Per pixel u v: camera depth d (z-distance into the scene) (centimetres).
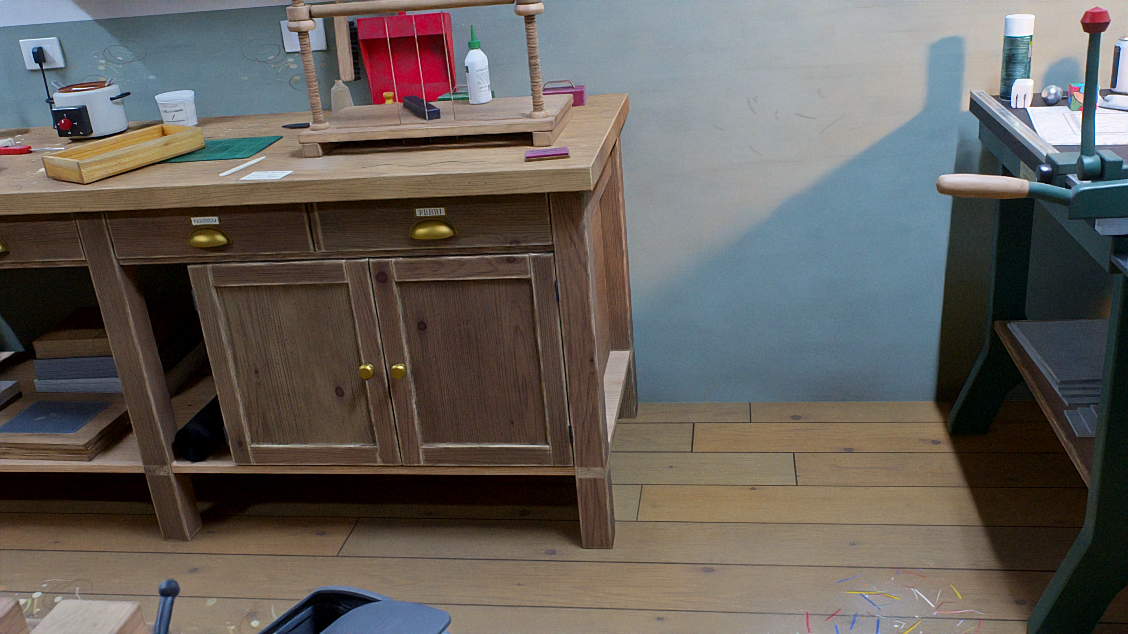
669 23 254.6
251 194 206.4
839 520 233.7
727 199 269.3
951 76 249.4
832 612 204.7
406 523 247.7
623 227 266.4
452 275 211.0
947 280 268.7
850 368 282.2
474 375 220.0
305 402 229.1
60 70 283.8
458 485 262.0
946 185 152.4
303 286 218.0
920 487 243.4
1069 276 263.5
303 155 220.9
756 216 269.9
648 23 255.3
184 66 277.9
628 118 265.1
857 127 257.3
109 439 253.2
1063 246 260.9
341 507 257.0
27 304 314.8
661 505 245.6
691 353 287.6
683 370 290.0
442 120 219.7
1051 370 217.5
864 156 259.8
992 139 229.0
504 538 238.3
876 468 252.8
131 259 222.0
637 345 289.2
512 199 202.9
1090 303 265.4
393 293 214.5
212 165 222.6
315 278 216.0
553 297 209.4
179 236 217.2
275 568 234.9
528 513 247.3
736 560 223.1
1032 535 222.5
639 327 287.0
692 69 258.0
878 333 277.1
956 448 258.3
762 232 271.3
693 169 267.7
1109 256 157.7
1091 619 187.3
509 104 230.7
